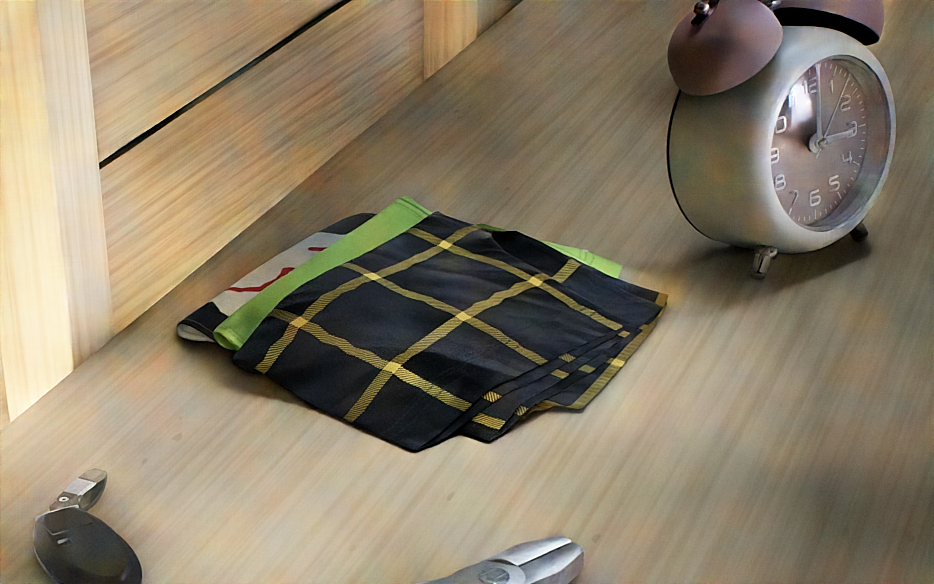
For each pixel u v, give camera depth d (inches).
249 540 29.45
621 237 39.30
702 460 30.68
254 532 29.65
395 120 47.09
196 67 42.09
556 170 43.11
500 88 48.78
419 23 54.24
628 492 29.93
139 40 39.52
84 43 34.23
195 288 38.50
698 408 32.29
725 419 31.87
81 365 35.60
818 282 36.58
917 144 42.94
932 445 30.58
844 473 29.98
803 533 28.47
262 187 46.45
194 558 29.08
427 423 32.14
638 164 43.08
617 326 34.66
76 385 34.85
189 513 30.33
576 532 28.96
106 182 39.33
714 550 28.22
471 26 53.83
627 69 49.44
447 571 28.23
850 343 34.11
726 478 30.10
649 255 38.35
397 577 28.18
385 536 29.26
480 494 30.21
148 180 41.00
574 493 30.02
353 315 34.41
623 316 35.18
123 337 36.60
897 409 31.75
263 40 44.99
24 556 29.50
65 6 33.41
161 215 41.85
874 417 31.56
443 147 45.05
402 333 33.92
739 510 29.20
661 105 46.66
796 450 30.75
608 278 36.22
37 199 34.50
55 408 34.06
